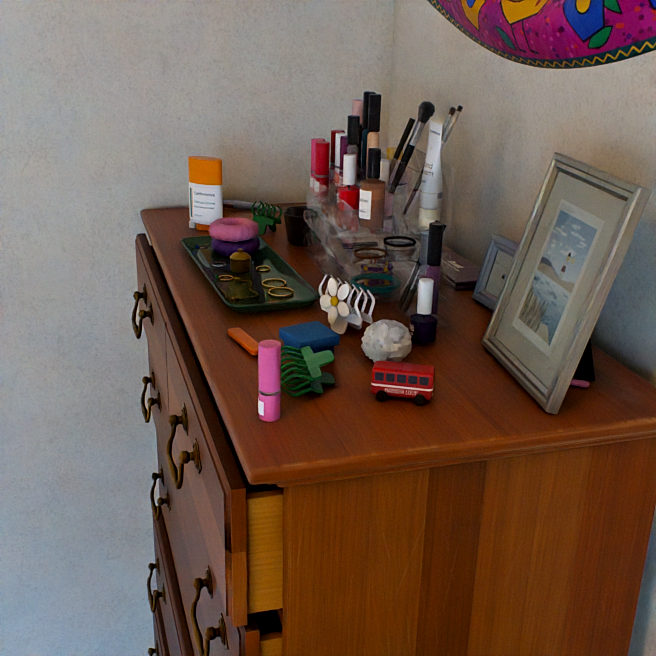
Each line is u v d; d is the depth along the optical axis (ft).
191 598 4.413
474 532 2.896
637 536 3.119
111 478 5.926
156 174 5.289
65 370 5.563
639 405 2.937
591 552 3.082
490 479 2.835
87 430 5.752
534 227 3.194
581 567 3.095
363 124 4.120
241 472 3.457
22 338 5.412
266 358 2.681
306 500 2.660
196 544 3.799
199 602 4.083
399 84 5.361
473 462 2.791
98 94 5.033
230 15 5.085
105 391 5.691
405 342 3.161
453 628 3.023
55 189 5.152
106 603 6.267
